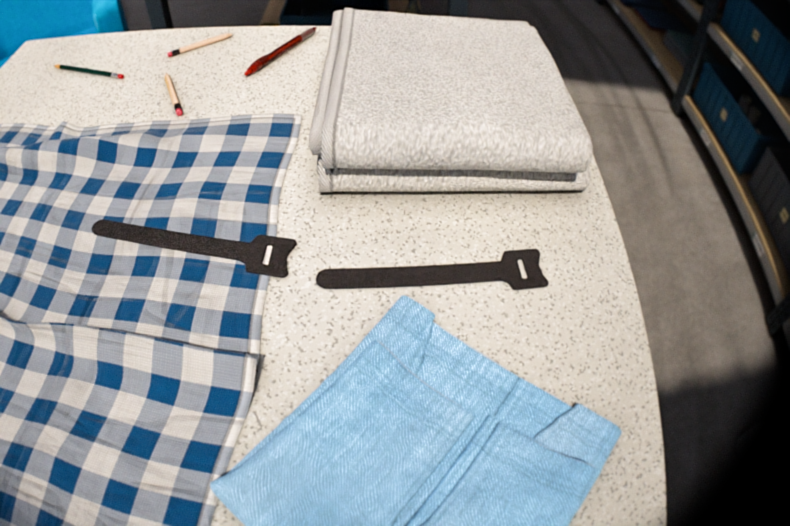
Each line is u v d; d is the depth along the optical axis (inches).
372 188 17.31
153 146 20.36
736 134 52.14
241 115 21.98
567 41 90.50
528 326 13.20
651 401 10.29
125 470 11.24
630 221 55.96
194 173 19.58
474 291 14.43
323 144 15.93
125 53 27.70
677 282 47.42
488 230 16.08
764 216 44.42
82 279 16.23
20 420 12.29
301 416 11.46
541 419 10.88
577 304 13.37
